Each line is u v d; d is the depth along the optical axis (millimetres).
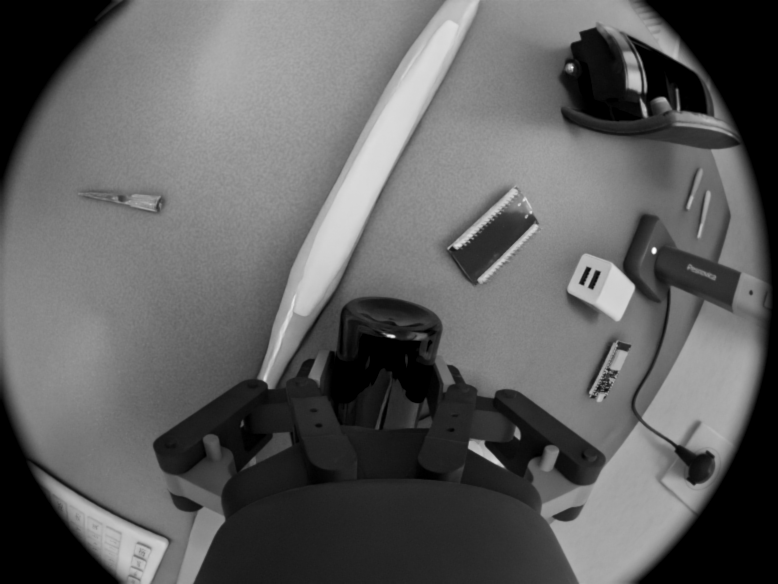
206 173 143
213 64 126
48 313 133
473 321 204
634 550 228
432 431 96
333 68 143
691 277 183
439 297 193
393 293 185
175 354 164
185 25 114
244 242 158
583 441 92
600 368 259
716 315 283
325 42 137
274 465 84
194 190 144
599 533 284
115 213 134
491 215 178
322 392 142
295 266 155
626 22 168
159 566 212
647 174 213
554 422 106
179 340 162
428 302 192
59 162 114
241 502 67
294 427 109
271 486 75
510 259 198
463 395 130
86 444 161
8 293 119
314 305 159
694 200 245
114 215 134
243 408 111
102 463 168
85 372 150
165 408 170
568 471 84
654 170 215
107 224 134
